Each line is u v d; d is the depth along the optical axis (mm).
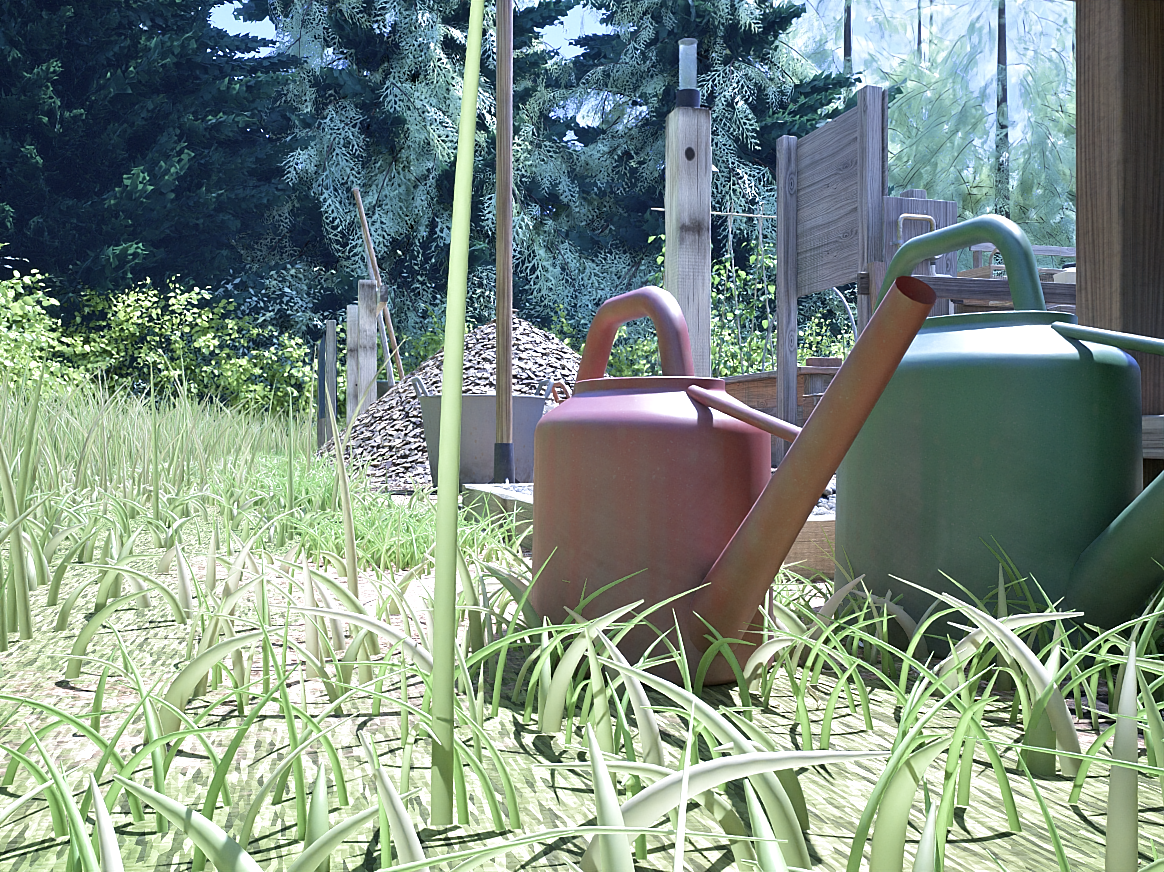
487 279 14480
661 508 643
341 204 13459
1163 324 973
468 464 3017
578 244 15781
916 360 747
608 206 16675
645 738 464
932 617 559
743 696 570
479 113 14196
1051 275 4968
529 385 4083
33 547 1092
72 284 11677
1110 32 972
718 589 611
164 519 1834
